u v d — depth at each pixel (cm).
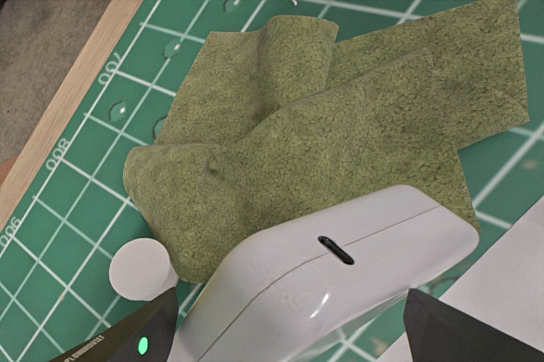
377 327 21.5
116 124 33.8
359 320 10.1
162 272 25.8
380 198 10.6
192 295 27.6
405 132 20.8
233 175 25.6
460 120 19.6
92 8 160.7
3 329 37.2
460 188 19.4
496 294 19.1
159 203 27.4
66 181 35.9
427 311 8.3
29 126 169.9
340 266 8.5
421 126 20.3
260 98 25.8
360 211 10.0
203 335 11.0
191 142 29.1
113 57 35.2
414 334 9.1
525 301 18.5
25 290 36.4
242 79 27.7
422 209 10.5
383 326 21.4
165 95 31.5
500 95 18.8
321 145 21.6
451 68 21.3
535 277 18.5
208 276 26.1
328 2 25.8
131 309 30.0
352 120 21.6
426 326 8.4
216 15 30.2
